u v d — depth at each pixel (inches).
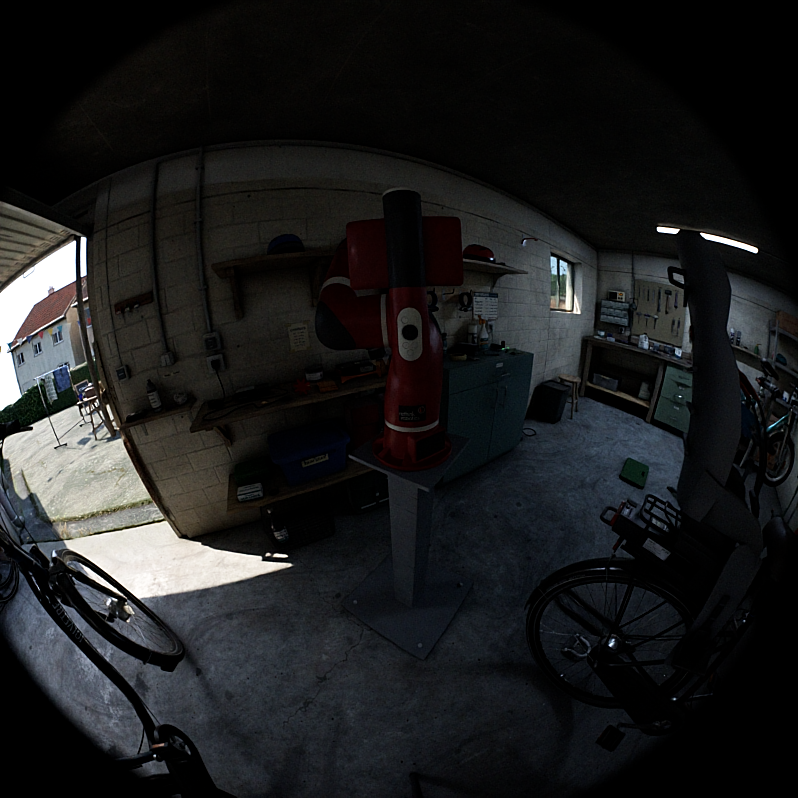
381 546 51.79
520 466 72.68
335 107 24.13
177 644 23.16
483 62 10.88
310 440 49.73
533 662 23.21
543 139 27.04
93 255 22.54
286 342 48.93
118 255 25.96
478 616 34.05
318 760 11.43
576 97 11.03
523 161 38.52
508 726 14.12
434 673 25.62
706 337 7.31
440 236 18.15
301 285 46.22
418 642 30.91
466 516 57.53
